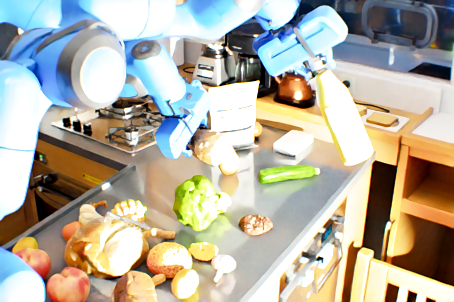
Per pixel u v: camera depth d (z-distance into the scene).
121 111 2.351
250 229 1.515
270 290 1.376
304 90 2.278
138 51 1.277
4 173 0.726
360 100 2.397
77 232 1.366
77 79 0.731
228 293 1.284
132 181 1.798
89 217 1.519
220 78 2.470
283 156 1.983
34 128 0.759
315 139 2.127
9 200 0.741
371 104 2.351
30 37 0.807
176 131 1.381
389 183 2.484
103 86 0.752
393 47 3.316
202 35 1.103
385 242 2.045
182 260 1.324
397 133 1.940
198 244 1.457
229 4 1.023
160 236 1.504
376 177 2.516
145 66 1.271
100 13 0.797
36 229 1.501
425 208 1.971
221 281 1.326
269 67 1.222
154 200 1.686
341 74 2.411
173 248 1.339
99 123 2.245
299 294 1.555
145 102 2.329
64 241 1.474
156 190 1.744
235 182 1.798
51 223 1.552
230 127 1.967
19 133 0.732
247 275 1.348
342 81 2.414
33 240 1.397
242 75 2.332
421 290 1.801
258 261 1.402
